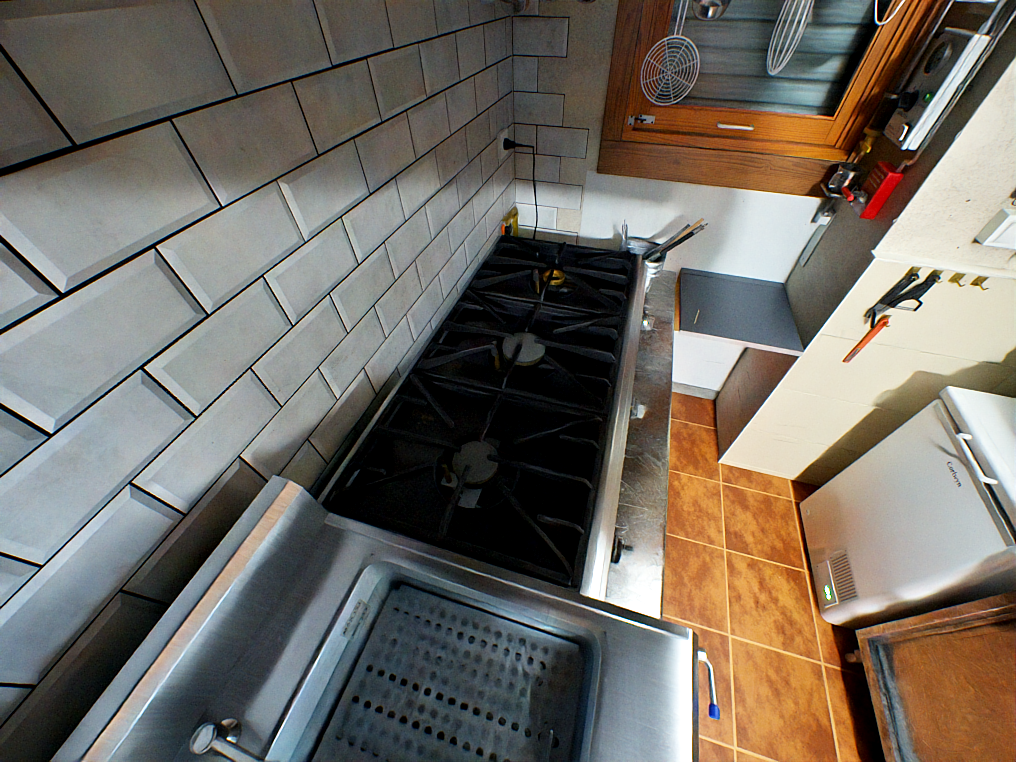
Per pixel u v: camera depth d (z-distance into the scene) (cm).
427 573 55.9
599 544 67.7
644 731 44.2
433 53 85.5
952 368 121.4
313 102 58.2
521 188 162.6
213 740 40.5
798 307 144.8
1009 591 94.5
